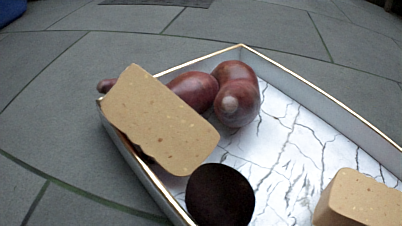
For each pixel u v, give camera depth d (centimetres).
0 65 51.3
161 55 52.3
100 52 53.7
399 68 57.2
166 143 25.5
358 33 75.2
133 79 25.7
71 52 54.3
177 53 53.1
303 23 74.1
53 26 70.1
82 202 25.7
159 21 68.2
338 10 97.3
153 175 23.9
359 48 63.8
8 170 27.3
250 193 21.2
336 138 34.2
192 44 56.7
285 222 24.3
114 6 81.8
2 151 29.7
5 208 22.5
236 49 46.1
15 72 48.0
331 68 51.8
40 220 22.7
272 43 59.3
